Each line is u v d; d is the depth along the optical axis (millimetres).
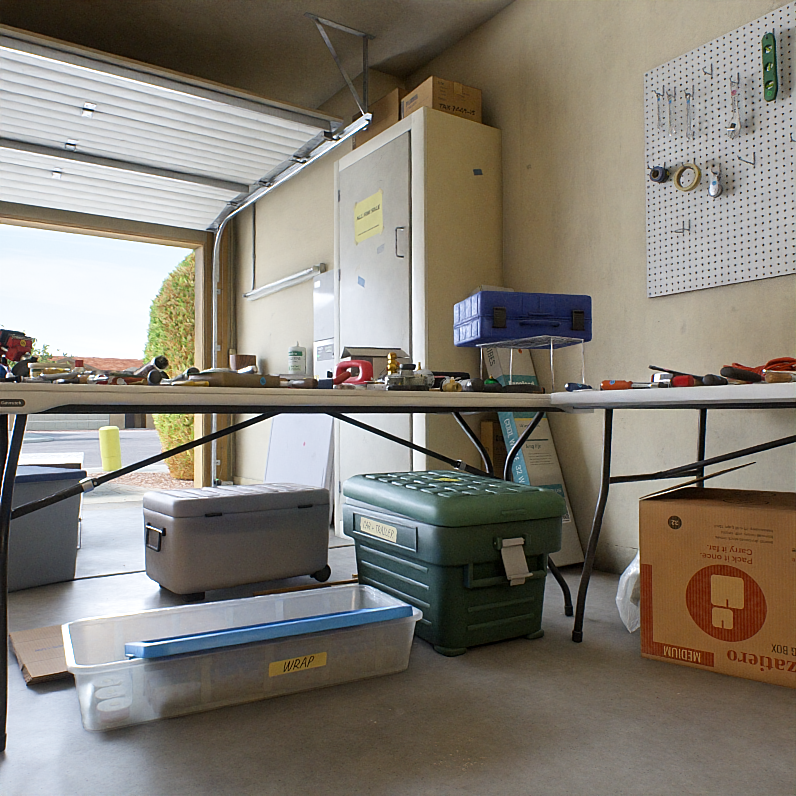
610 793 1220
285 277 4933
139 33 3726
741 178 2477
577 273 3104
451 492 2007
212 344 5678
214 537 2516
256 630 1566
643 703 1603
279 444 4801
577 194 3109
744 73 2446
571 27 3146
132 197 4924
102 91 3431
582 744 1404
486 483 2223
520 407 2135
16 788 1244
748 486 2445
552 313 2381
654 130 2751
